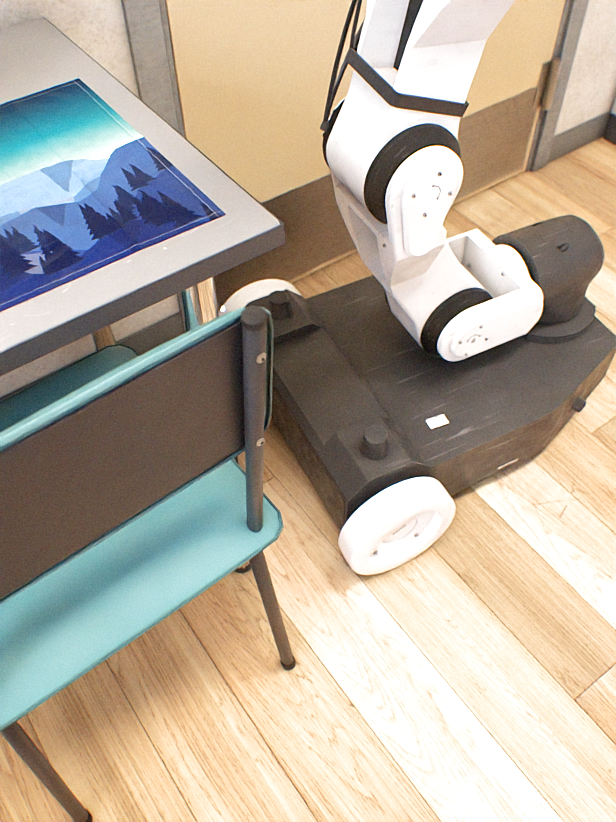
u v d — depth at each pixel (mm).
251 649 1196
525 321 1265
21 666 713
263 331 539
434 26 811
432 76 875
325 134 1004
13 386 1441
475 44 870
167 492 658
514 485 1384
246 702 1142
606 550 1295
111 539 793
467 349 1243
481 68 1646
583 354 1359
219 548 797
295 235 1640
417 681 1158
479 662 1175
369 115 925
